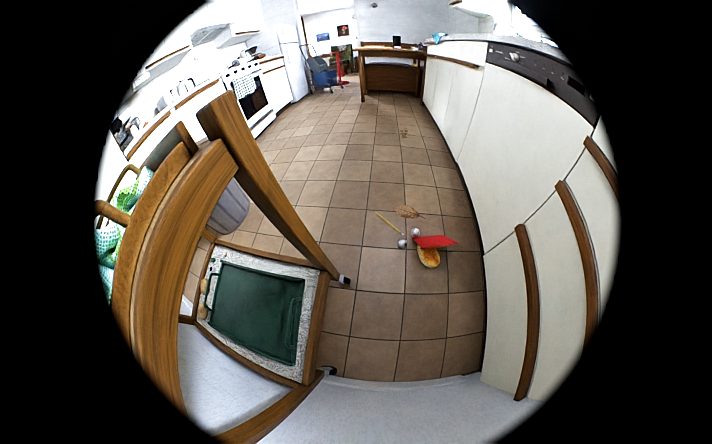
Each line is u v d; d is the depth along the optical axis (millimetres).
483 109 474
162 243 50
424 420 146
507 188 410
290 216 231
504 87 285
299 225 262
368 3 828
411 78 1656
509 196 401
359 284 649
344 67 3125
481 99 464
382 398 292
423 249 635
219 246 525
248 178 143
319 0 1185
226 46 709
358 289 638
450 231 739
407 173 968
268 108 1458
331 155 1120
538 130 207
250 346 311
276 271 465
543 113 162
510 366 179
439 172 962
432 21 925
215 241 519
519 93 225
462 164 781
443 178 932
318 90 2406
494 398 122
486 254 528
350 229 791
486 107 447
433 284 616
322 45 3242
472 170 672
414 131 1256
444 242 611
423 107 1613
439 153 1073
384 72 1652
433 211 809
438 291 597
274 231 816
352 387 362
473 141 626
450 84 734
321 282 426
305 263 458
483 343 420
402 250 714
